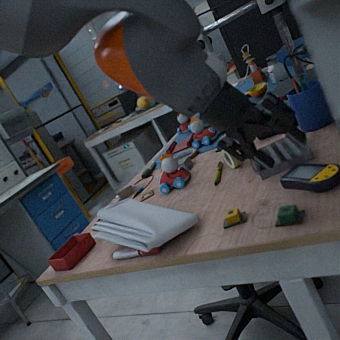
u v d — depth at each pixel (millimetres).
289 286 563
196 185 890
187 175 945
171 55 501
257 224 586
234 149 627
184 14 486
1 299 3008
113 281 751
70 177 4056
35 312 2481
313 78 1189
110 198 4182
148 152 3732
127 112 3701
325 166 605
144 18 467
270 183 697
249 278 595
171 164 929
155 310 1823
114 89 4134
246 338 1383
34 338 2174
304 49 978
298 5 293
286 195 625
